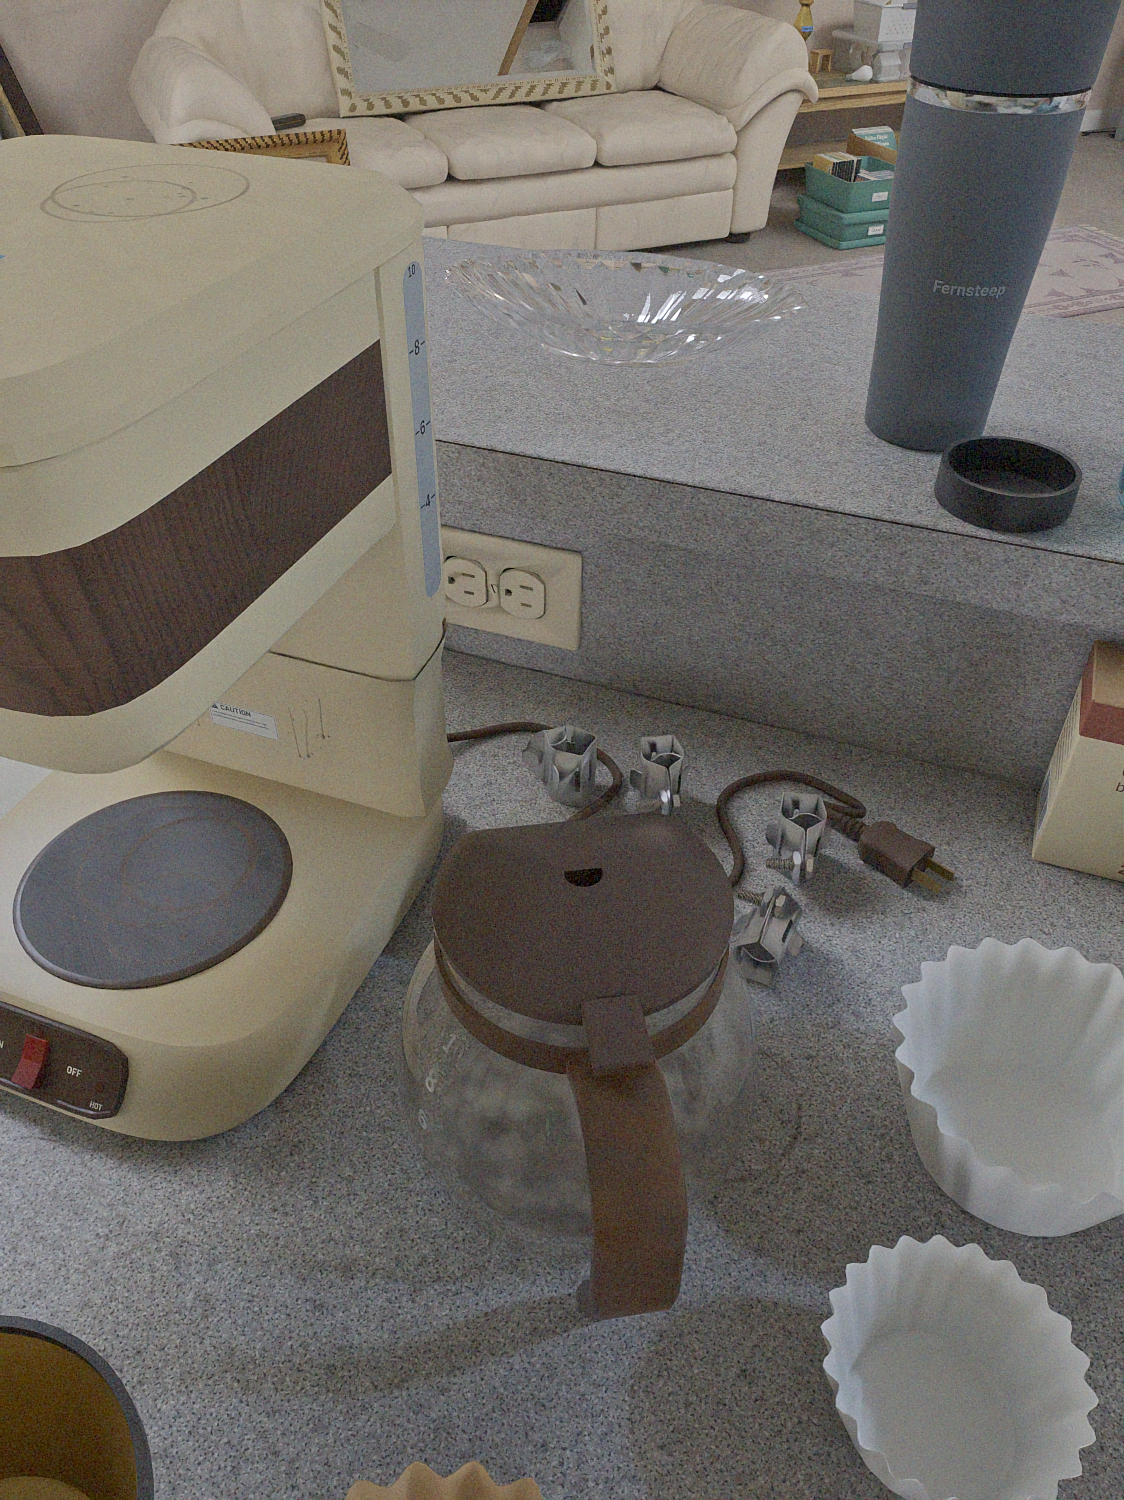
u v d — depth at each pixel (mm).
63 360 302
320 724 575
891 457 637
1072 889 616
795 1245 466
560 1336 439
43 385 296
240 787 606
